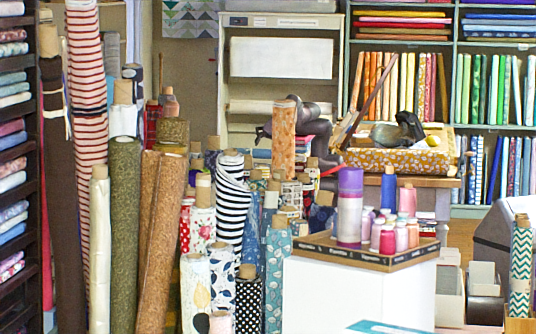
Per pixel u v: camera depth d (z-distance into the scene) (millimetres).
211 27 9965
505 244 5788
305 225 3237
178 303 3345
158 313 2975
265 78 10003
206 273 2896
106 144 3098
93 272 2935
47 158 2837
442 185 6165
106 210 2891
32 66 2974
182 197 2956
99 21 8154
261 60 9705
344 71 9626
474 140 9608
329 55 9621
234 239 3265
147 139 4273
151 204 3023
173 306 3215
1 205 2773
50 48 2740
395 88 9623
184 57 10111
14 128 2876
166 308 2994
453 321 3829
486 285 3832
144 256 3044
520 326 4012
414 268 2721
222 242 3020
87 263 3229
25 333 3021
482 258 5953
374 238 2713
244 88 10081
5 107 2787
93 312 2964
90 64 2999
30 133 3007
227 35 9942
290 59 9669
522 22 9405
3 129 2801
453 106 9546
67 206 2873
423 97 9607
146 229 3032
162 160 2907
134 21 9654
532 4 9391
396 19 9539
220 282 2995
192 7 9962
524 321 4007
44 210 3168
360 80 9748
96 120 3061
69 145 2829
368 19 9565
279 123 4049
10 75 2833
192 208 3060
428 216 7350
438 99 9844
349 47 9705
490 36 9471
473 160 9634
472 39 9494
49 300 3230
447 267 3822
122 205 2916
